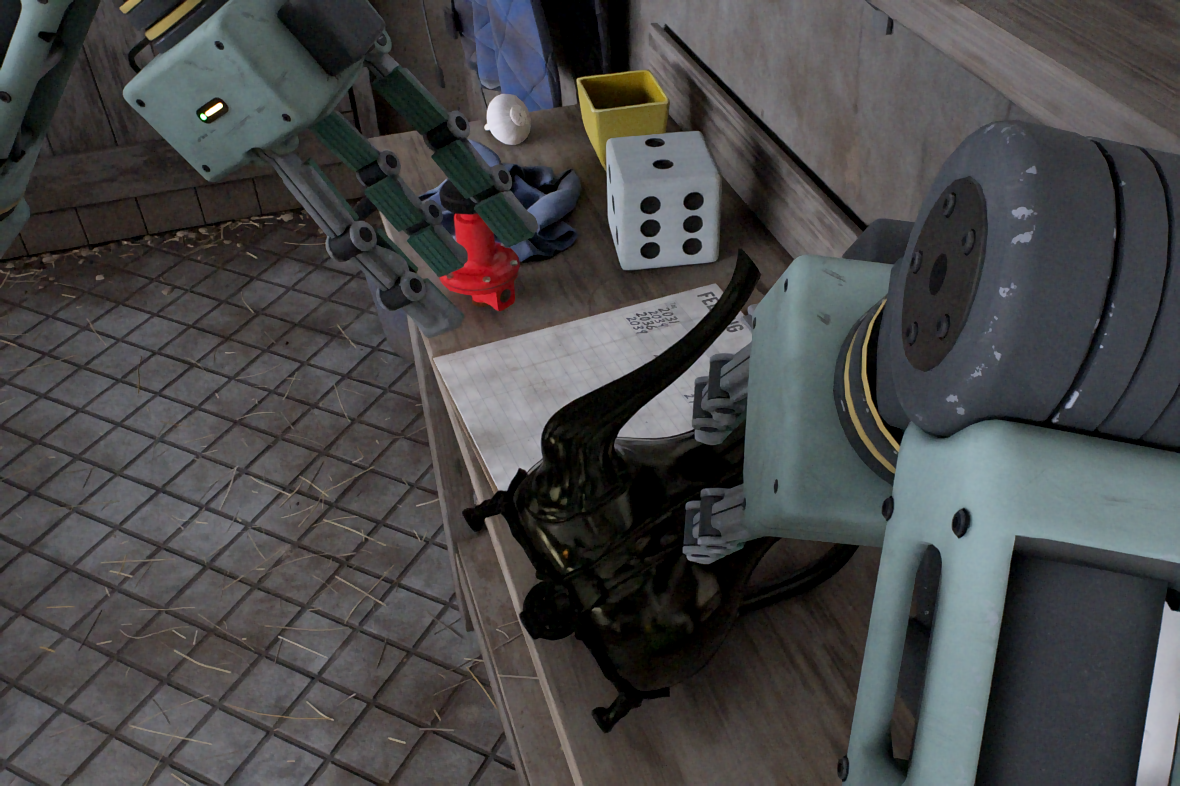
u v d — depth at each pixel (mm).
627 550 611
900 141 904
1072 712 214
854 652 736
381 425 2233
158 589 1913
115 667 1788
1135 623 217
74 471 2147
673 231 1070
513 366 974
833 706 704
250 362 2404
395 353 2418
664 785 664
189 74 480
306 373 2370
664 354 626
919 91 861
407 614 1857
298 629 1838
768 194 1127
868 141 953
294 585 1912
